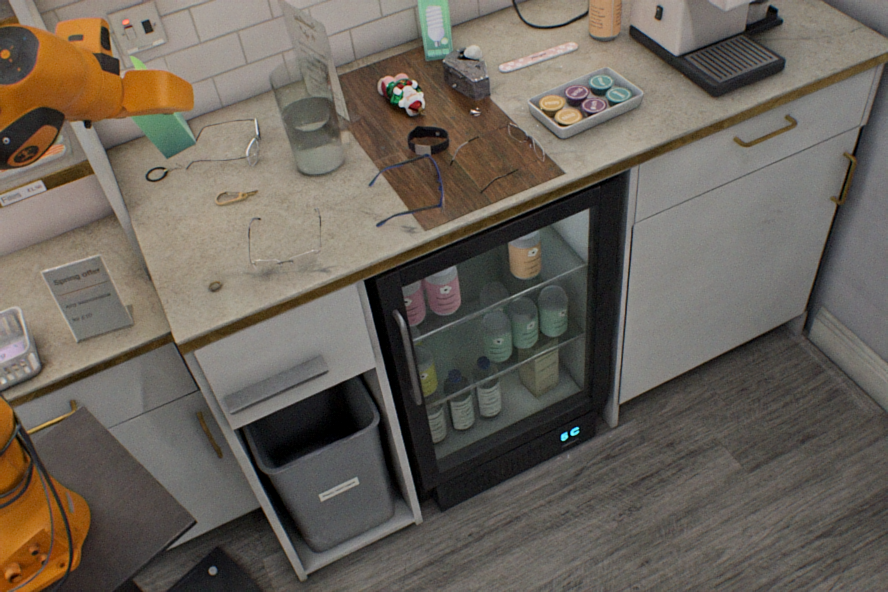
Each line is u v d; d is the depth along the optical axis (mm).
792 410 2183
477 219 1459
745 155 1711
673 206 1717
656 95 1635
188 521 1297
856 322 2150
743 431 2157
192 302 1392
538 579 1956
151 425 1715
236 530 2124
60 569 1256
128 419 1681
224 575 2031
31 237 1760
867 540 1930
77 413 1462
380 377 1650
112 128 1687
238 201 1554
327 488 1837
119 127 1692
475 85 1658
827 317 2236
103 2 1524
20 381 1512
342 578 2009
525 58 1758
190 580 2032
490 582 1963
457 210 1470
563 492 2098
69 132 1652
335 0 1722
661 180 1644
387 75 1777
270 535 2105
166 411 1709
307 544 1991
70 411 1596
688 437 2163
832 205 1985
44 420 1582
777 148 1744
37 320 1620
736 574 1912
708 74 1615
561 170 1512
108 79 1071
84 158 1701
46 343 1576
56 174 1435
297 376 1482
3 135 982
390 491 1986
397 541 2058
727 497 2041
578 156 1536
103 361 1539
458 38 1849
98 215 1797
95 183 1747
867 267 2034
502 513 2078
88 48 1072
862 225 1994
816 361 2276
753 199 1824
